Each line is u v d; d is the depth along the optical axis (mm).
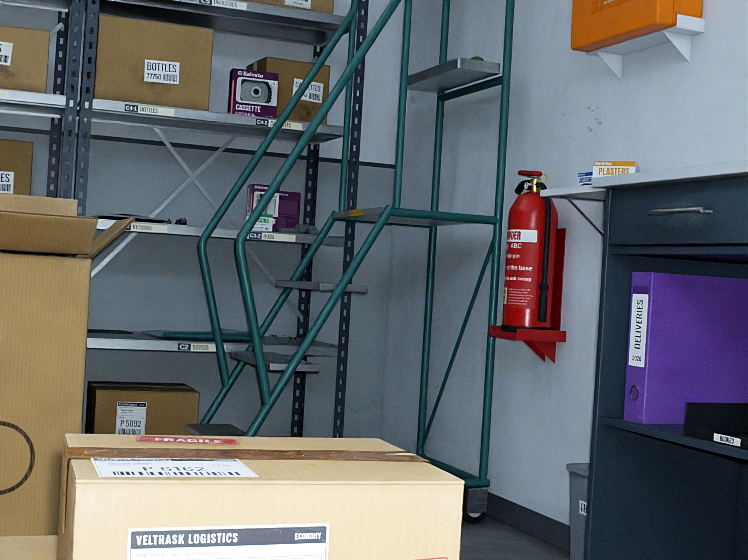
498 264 3579
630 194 2324
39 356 2155
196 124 4157
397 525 852
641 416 2307
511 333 3279
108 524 785
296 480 828
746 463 2518
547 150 3480
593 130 3240
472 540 3329
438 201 4052
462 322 3969
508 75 3579
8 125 4053
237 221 4385
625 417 2360
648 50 3004
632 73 3069
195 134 4315
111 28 3746
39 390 2156
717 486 2520
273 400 3305
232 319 4385
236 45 4369
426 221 3749
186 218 4308
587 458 3172
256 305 4420
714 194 2070
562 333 3311
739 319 2400
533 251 3289
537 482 3422
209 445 966
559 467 3309
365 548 844
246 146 4393
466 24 4073
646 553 2450
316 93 4194
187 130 4285
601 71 3216
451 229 4096
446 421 4044
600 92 3215
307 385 4506
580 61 3326
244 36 4381
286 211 4325
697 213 2061
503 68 3585
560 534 3278
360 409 4595
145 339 3777
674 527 2477
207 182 4337
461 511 869
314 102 4192
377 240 4609
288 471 860
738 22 2662
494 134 3819
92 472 808
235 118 3854
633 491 2434
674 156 2873
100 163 4181
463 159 4035
